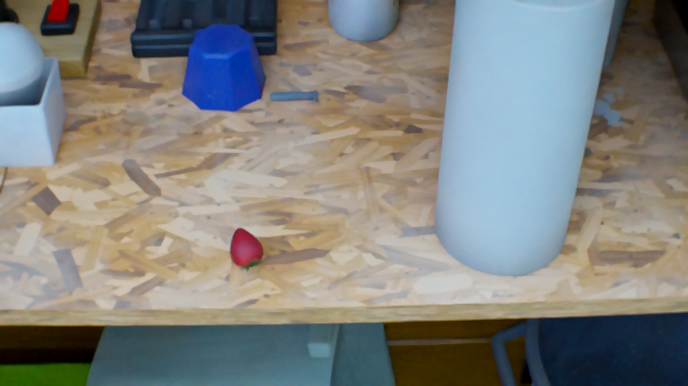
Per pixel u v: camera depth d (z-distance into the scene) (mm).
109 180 831
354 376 1457
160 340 1208
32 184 826
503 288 755
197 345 1187
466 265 769
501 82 654
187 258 770
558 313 756
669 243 791
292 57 957
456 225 754
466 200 732
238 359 1155
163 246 779
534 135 676
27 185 825
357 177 839
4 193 817
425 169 848
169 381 1158
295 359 1133
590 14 622
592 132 888
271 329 1176
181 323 745
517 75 646
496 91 661
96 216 801
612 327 1409
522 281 760
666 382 1461
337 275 761
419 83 932
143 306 735
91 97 910
